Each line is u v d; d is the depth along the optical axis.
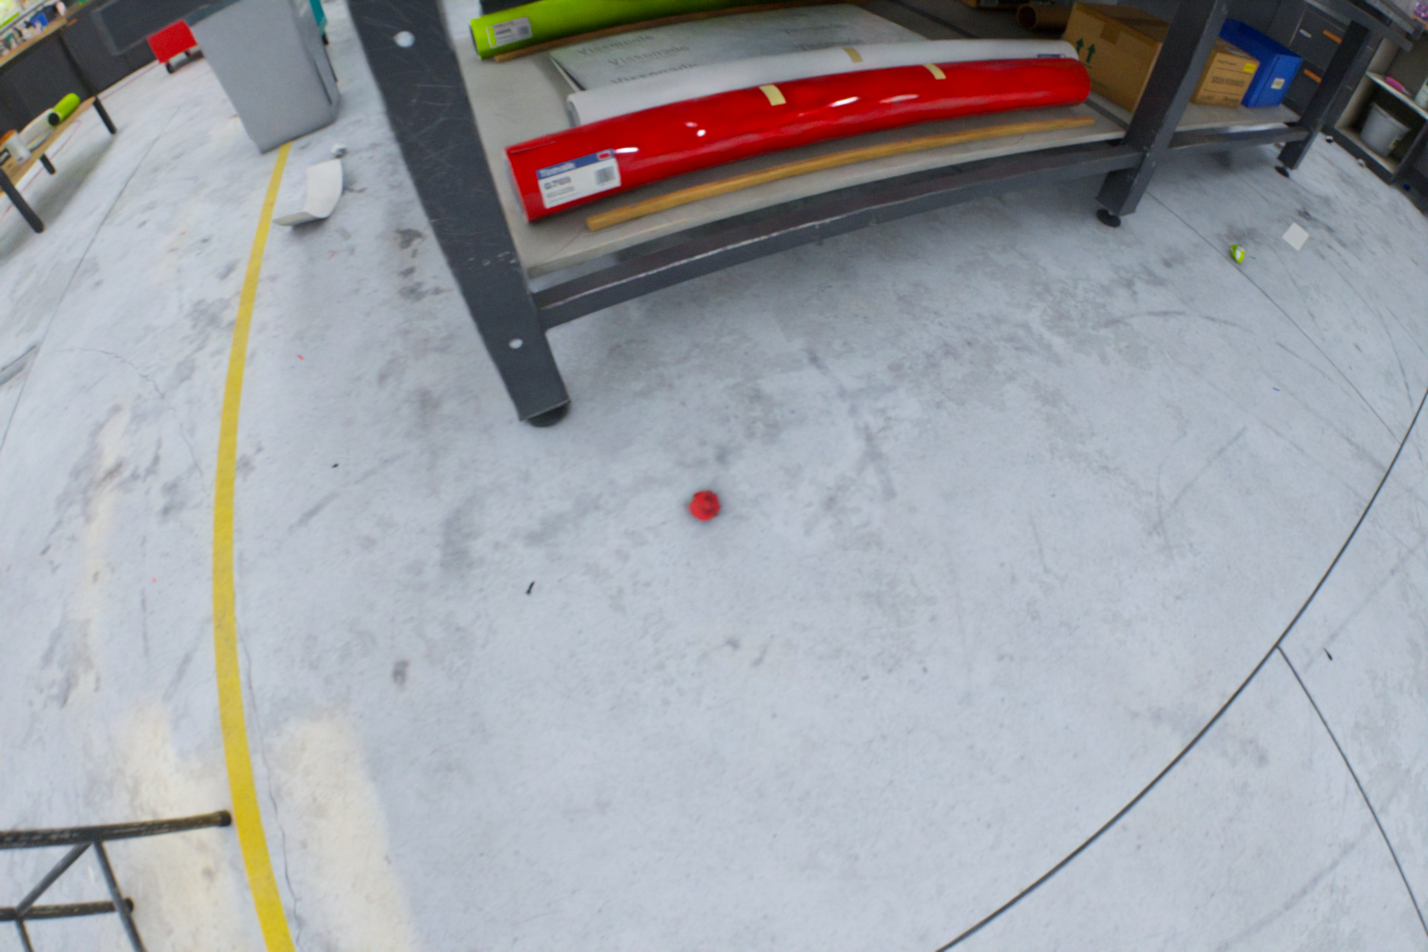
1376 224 1.449
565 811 0.587
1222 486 0.809
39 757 0.511
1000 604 0.721
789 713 0.654
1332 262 1.234
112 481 0.828
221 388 0.954
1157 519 0.781
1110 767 0.588
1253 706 0.603
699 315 1.018
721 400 0.913
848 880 0.541
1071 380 0.936
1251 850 0.490
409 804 0.578
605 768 0.617
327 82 1.612
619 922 0.516
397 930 0.487
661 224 0.787
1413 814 0.443
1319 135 1.944
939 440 0.868
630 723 0.648
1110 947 0.458
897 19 1.384
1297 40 1.842
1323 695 0.591
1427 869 0.382
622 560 0.767
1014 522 0.788
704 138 0.780
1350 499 0.780
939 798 0.589
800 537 0.783
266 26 1.251
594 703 0.661
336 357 0.986
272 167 1.497
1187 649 0.663
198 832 0.513
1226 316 1.051
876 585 0.743
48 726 0.546
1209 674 0.639
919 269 1.092
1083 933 0.474
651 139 0.753
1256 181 1.473
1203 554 0.743
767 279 1.071
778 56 0.911
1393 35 0.808
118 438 0.888
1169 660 0.658
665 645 0.703
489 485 0.831
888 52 0.958
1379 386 0.948
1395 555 0.704
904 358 0.961
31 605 0.662
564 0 1.202
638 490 0.826
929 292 1.054
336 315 1.054
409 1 0.362
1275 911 0.432
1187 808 0.541
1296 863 0.462
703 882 0.544
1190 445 0.857
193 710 0.610
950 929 0.499
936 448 0.860
